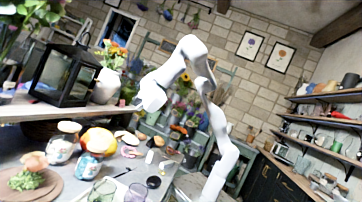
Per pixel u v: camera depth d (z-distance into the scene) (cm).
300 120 229.3
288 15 258.0
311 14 236.6
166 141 227.9
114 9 326.7
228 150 88.3
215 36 299.2
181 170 213.9
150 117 256.4
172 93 278.9
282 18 270.3
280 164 185.8
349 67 197.5
